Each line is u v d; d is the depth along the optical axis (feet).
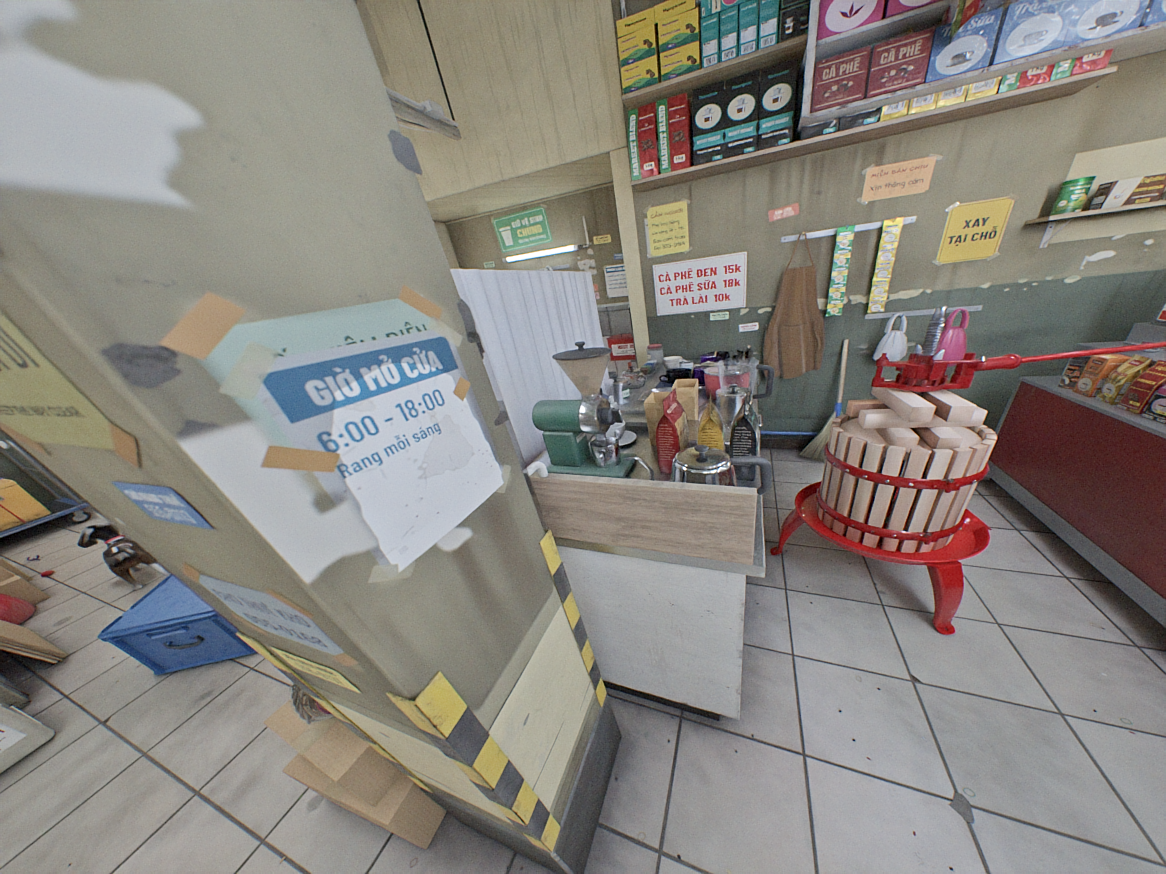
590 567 2.696
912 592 4.457
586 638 2.558
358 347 1.011
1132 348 3.329
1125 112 4.506
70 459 0.995
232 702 4.176
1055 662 3.540
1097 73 4.067
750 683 3.696
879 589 4.553
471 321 1.421
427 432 1.234
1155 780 2.714
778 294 6.667
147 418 0.686
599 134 6.343
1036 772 2.831
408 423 1.164
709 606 2.489
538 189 8.135
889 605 4.330
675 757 3.199
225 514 0.826
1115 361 4.276
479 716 1.539
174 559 1.244
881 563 4.934
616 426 4.126
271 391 0.829
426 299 1.217
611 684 3.742
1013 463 5.583
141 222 0.647
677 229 6.724
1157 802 2.611
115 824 3.228
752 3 4.621
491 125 6.801
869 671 3.671
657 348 8.082
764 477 2.396
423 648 1.255
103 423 0.759
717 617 2.526
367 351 1.035
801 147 5.248
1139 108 4.459
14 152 0.532
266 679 4.402
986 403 6.628
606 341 10.397
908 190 5.478
